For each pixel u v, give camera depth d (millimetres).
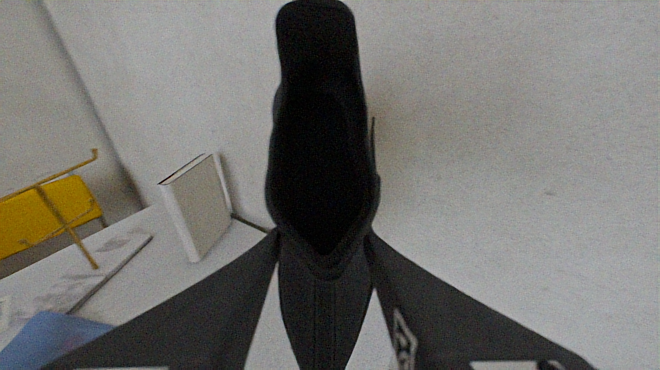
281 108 173
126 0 566
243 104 521
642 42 224
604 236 302
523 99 283
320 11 139
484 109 307
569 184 296
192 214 547
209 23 471
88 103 929
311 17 141
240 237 654
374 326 450
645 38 222
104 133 991
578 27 239
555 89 266
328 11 141
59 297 492
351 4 331
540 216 327
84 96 915
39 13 781
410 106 350
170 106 668
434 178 379
